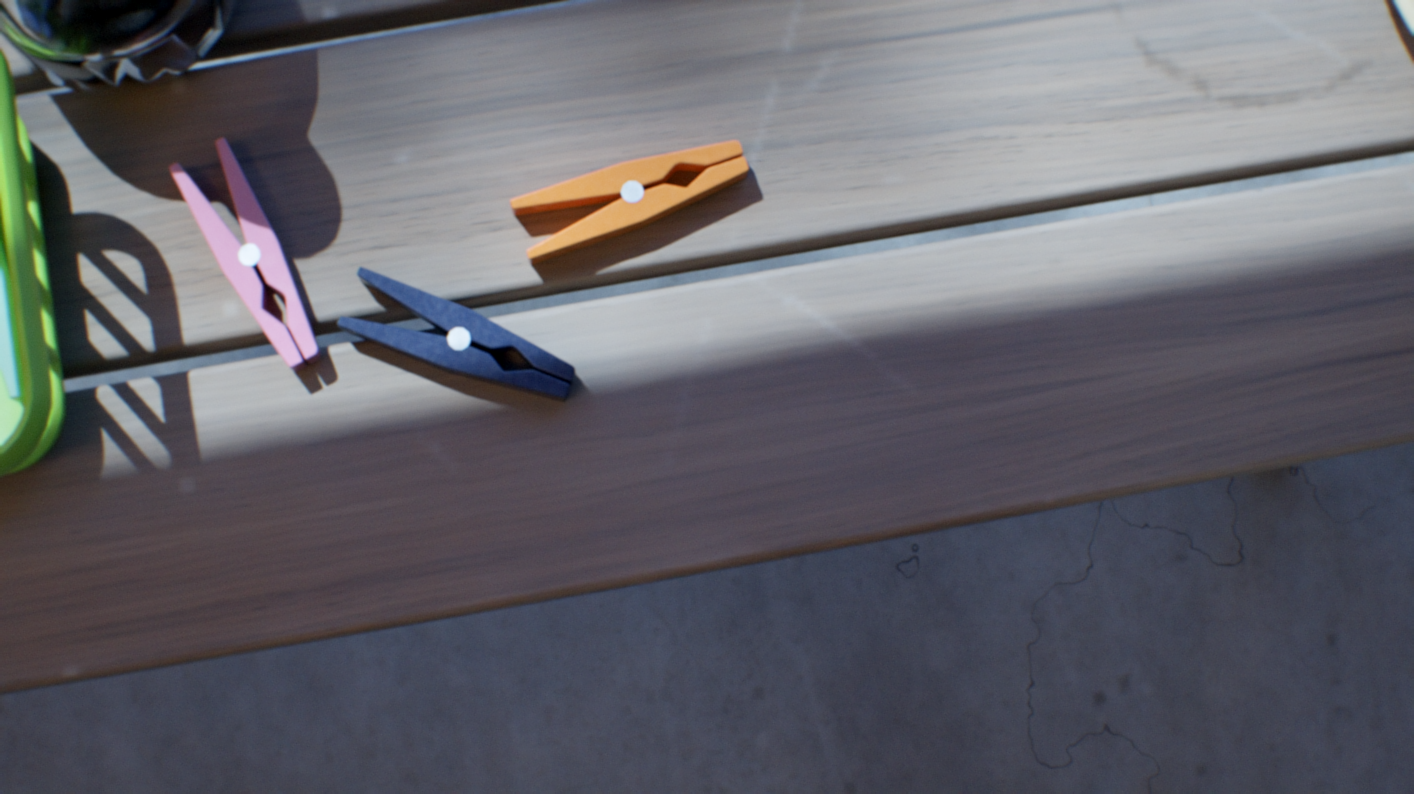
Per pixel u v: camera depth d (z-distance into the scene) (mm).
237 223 692
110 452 681
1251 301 706
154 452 682
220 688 1390
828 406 695
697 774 1400
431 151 698
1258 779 1418
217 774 1384
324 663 1396
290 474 684
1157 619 1427
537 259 690
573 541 686
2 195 616
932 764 1408
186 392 685
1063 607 1425
